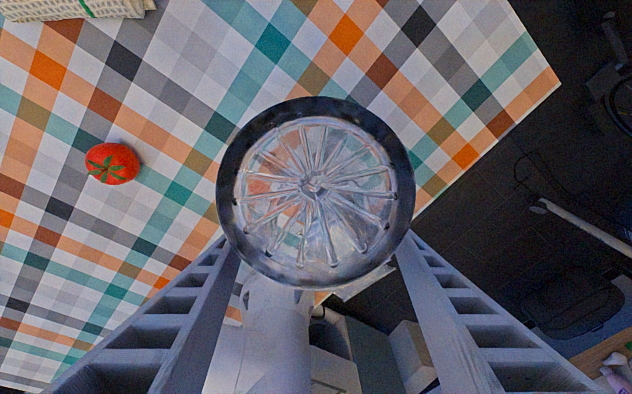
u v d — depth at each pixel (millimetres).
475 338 64
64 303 489
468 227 1518
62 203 394
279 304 440
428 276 75
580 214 1539
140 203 405
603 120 1197
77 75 317
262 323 410
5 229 407
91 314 508
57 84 320
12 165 362
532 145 1294
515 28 331
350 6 306
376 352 1562
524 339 59
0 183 372
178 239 442
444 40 331
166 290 68
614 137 1310
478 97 369
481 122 386
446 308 65
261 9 301
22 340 527
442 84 356
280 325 406
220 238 90
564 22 1046
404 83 352
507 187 1407
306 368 379
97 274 463
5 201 386
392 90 355
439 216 1463
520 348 56
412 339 1738
